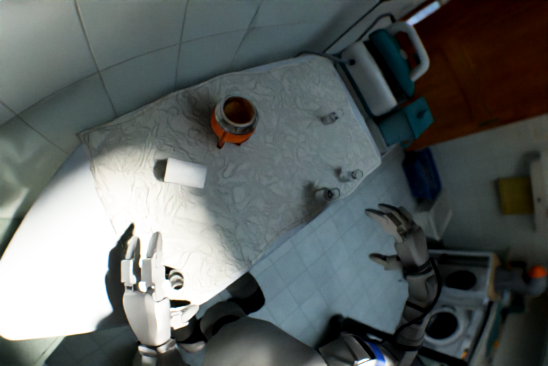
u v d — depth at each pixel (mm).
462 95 1493
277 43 694
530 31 774
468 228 2189
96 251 343
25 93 258
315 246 1630
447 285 2012
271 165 517
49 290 290
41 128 368
